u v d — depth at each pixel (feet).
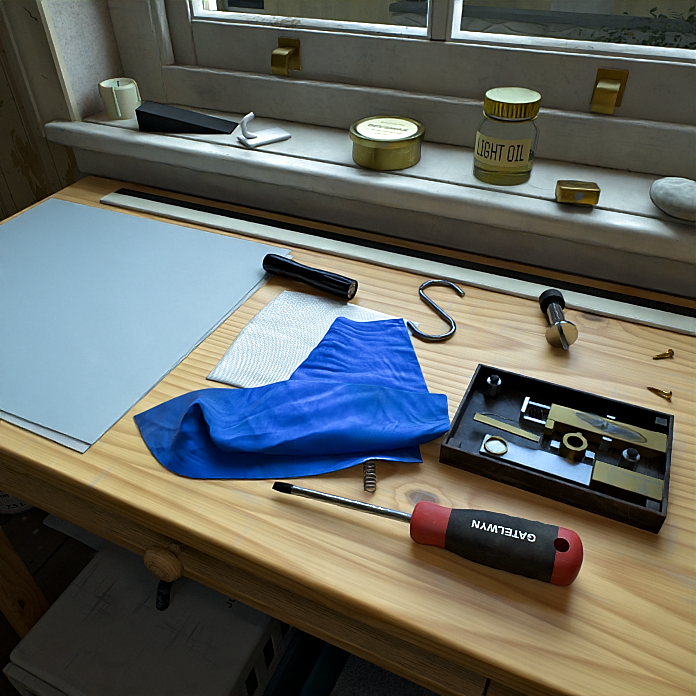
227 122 2.761
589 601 1.220
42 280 2.173
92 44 2.831
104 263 2.258
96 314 2.005
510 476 1.427
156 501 1.426
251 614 2.846
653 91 2.187
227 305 2.034
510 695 1.365
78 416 1.637
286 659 3.154
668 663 1.125
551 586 1.246
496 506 1.401
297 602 1.555
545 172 2.317
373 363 1.785
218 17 2.757
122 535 1.798
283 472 1.483
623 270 2.137
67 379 1.755
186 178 2.749
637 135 2.223
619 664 1.125
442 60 2.433
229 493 1.441
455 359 1.811
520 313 1.987
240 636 2.767
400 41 2.459
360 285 2.131
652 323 1.913
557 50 2.252
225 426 1.559
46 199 2.713
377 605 1.220
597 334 1.895
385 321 1.953
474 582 1.256
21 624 2.954
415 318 1.975
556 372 1.759
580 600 1.222
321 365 1.751
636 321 1.931
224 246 2.344
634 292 2.072
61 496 1.824
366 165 2.360
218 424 1.555
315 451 1.506
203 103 2.943
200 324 1.953
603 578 1.259
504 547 1.219
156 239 2.395
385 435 1.510
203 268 2.220
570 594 1.232
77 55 2.773
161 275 2.187
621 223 1.993
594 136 2.287
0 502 4.384
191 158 2.566
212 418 1.544
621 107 2.260
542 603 1.219
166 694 2.579
